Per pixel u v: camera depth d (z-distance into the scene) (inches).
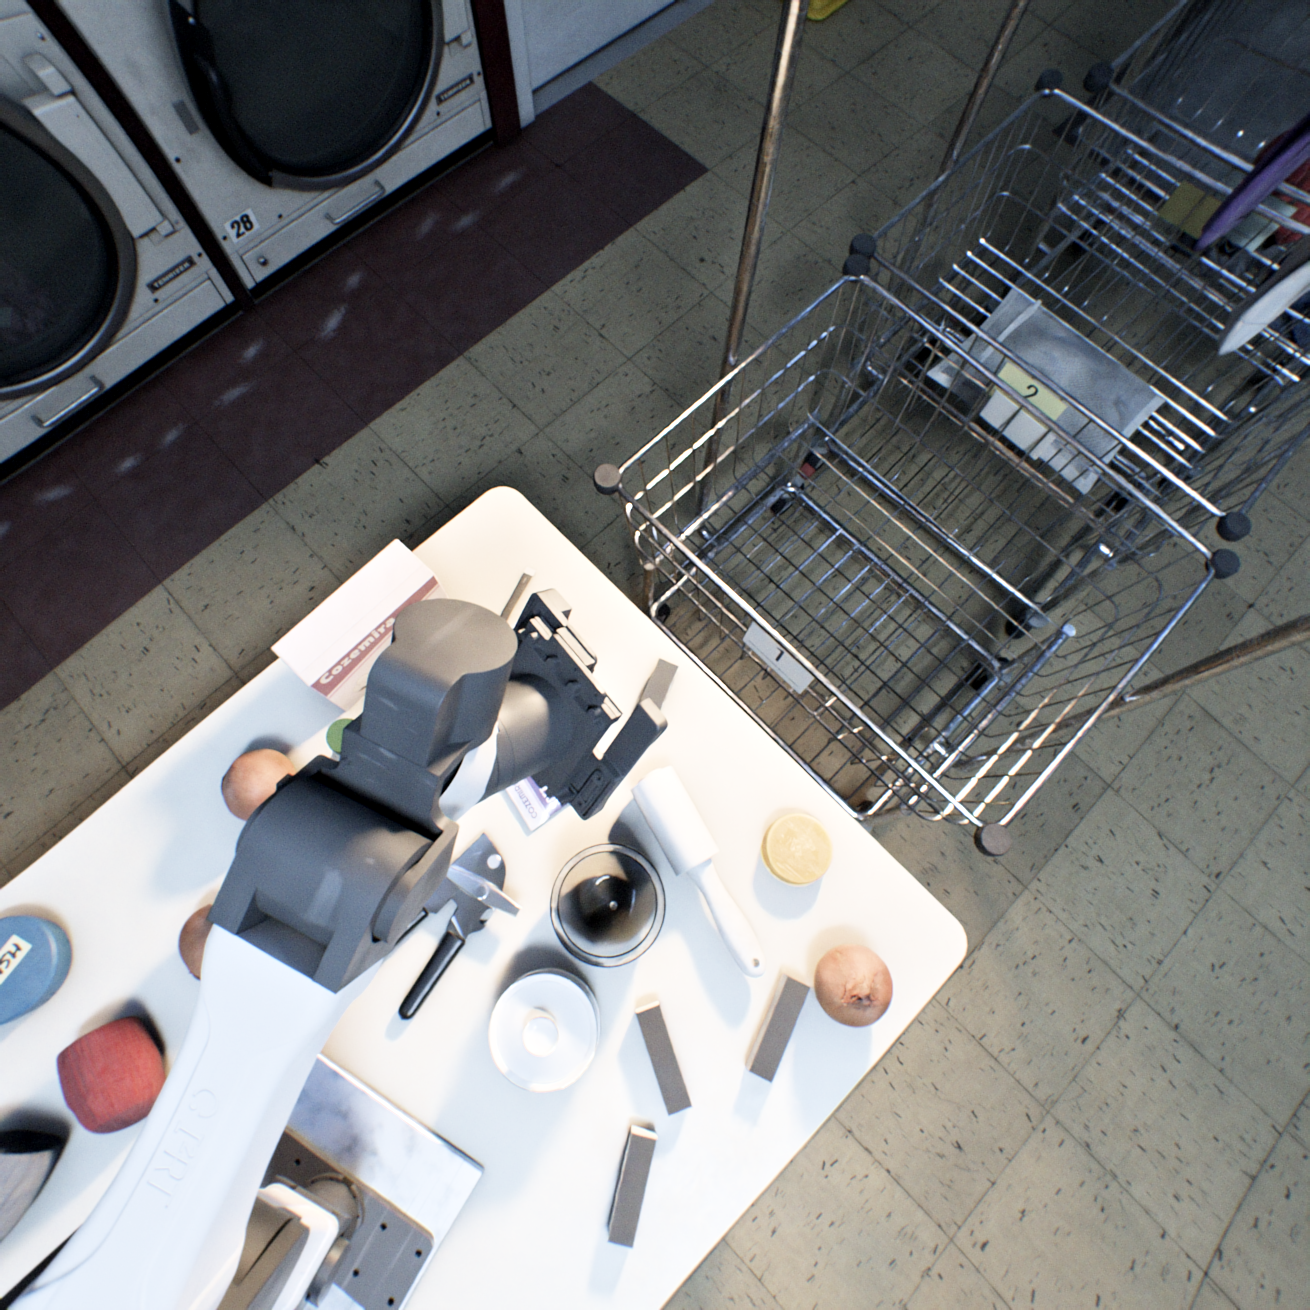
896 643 72.26
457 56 77.30
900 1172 59.25
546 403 79.29
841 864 33.40
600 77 93.36
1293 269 37.91
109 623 71.28
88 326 68.73
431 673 13.56
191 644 70.84
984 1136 60.09
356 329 81.50
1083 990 63.48
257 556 73.57
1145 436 79.59
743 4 97.93
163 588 72.42
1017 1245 57.96
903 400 80.22
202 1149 13.03
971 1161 59.54
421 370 80.14
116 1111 28.26
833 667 65.24
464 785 15.67
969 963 64.01
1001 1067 61.63
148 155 64.14
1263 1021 63.04
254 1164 14.03
